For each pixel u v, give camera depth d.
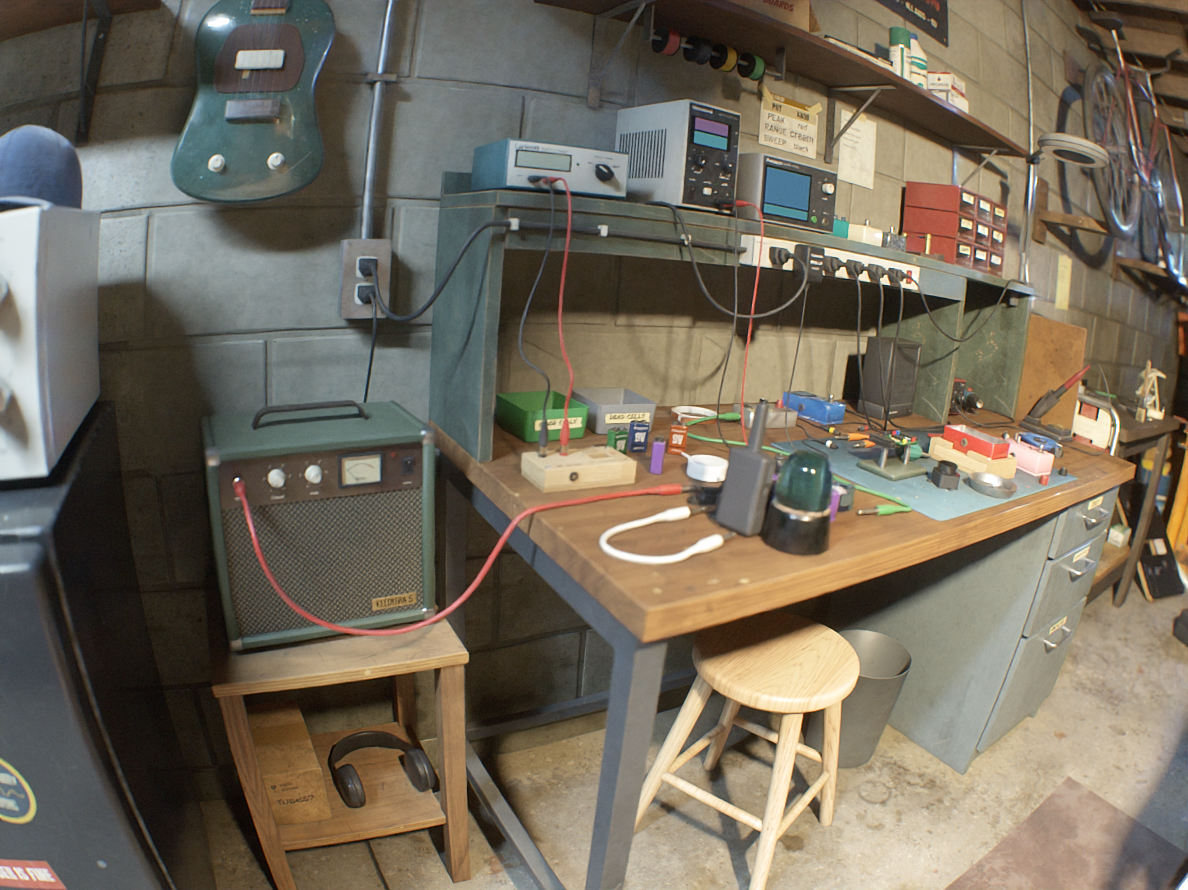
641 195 1.107
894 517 0.902
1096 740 1.457
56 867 0.446
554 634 1.459
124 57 0.745
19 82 0.647
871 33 1.409
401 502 0.946
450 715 0.987
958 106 1.405
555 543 0.786
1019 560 1.305
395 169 1.036
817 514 0.762
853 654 1.145
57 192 0.566
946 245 1.468
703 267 1.368
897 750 1.532
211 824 1.099
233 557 0.830
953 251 1.453
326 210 1.004
